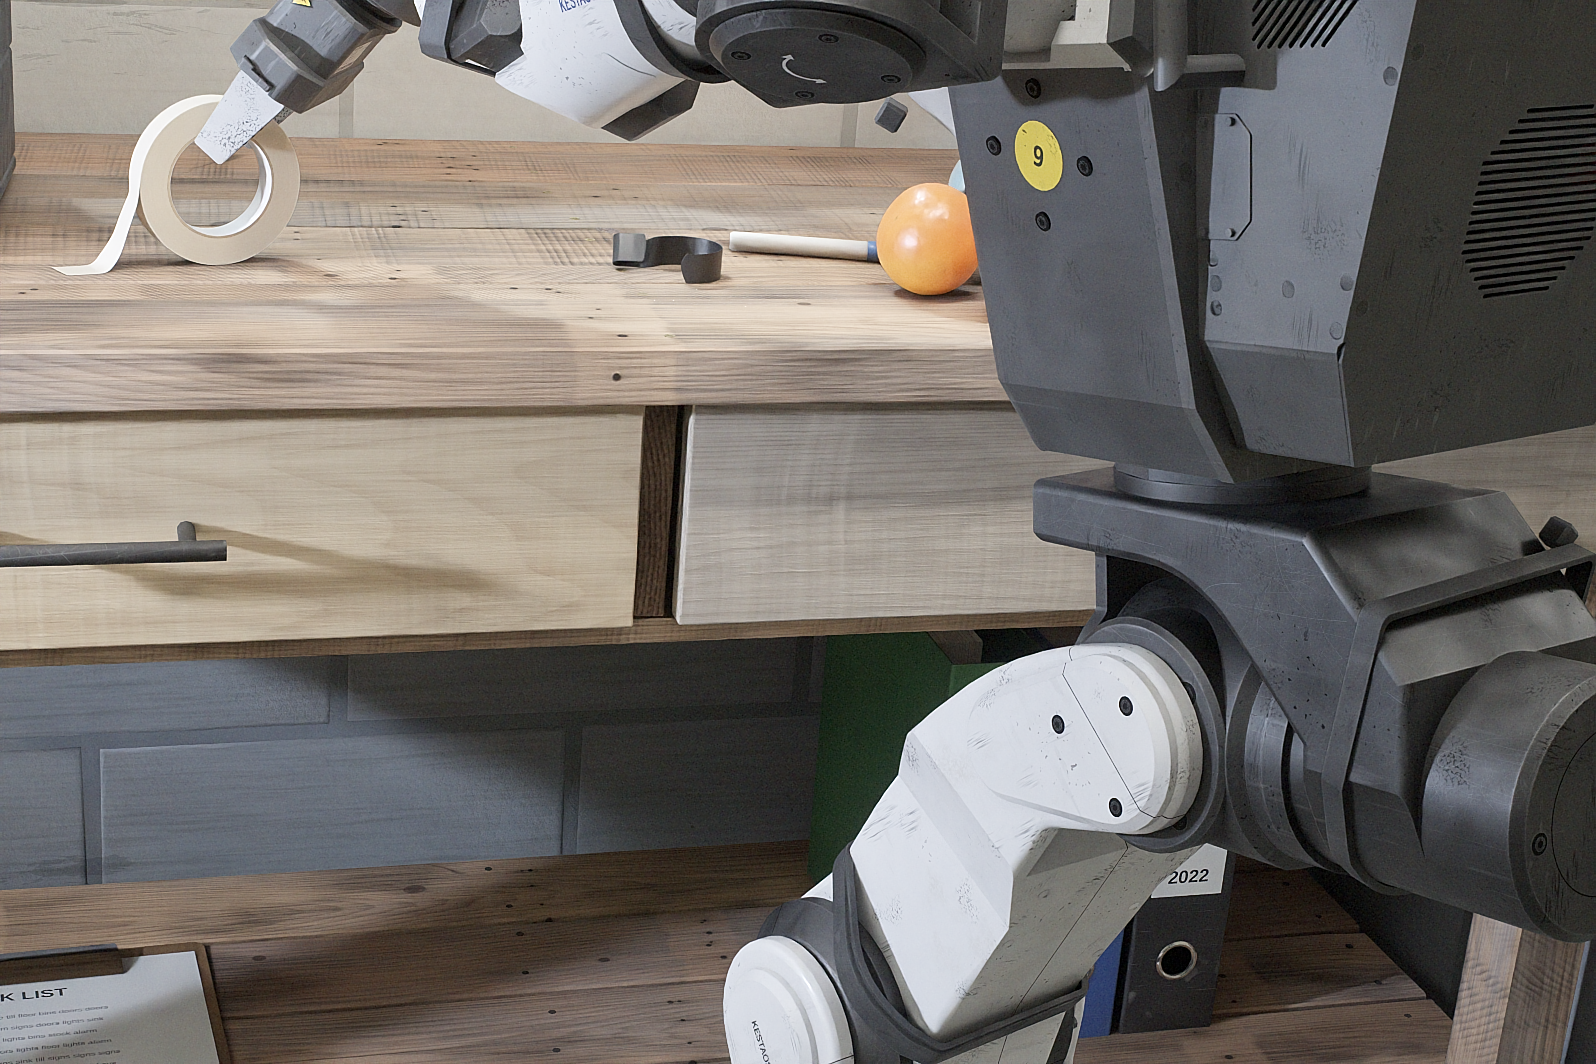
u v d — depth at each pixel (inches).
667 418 58.16
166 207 58.46
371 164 71.28
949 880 51.17
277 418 54.80
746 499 58.56
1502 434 41.13
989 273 43.79
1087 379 42.57
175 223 58.70
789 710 86.05
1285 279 38.64
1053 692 45.21
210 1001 73.46
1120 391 41.96
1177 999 75.87
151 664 79.14
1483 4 36.64
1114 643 44.86
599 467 57.27
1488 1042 71.88
